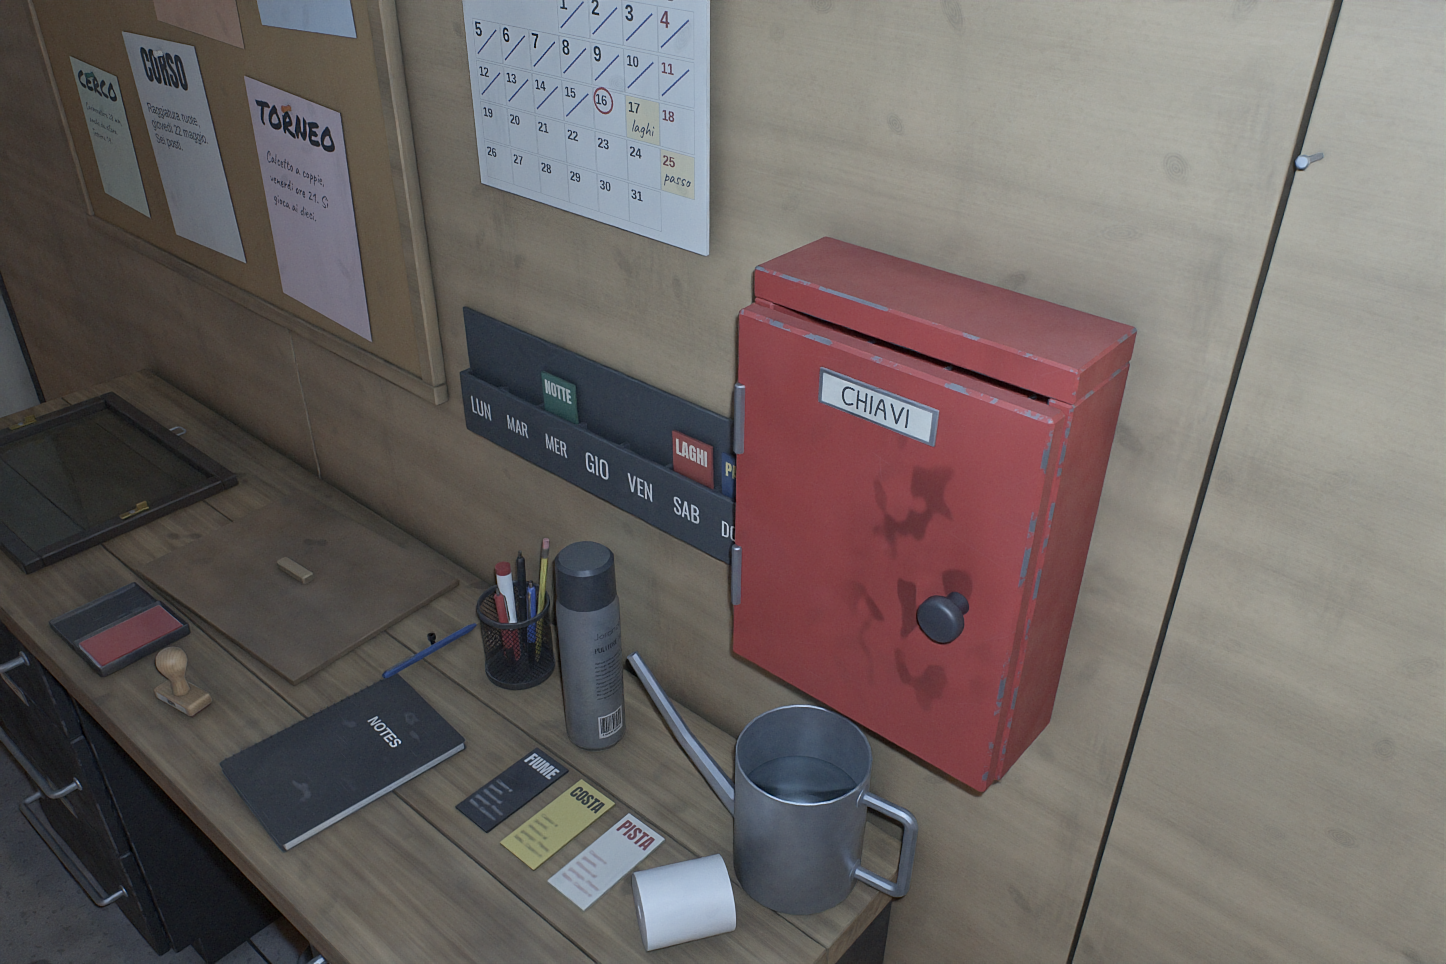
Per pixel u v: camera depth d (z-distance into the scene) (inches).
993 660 31.71
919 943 46.73
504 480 53.42
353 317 55.27
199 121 57.60
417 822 44.60
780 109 34.24
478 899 41.59
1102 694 35.21
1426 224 24.24
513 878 42.41
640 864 43.05
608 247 41.90
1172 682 33.32
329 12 46.39
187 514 62.71
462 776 46.68
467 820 44.73
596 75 37.72
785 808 38.25
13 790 91.38
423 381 53.22
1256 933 35.02
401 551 59.44
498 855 43.30
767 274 32.52
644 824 44.55
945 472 30.11
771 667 38.52
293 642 53.13
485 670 51.81
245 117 54.53
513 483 52.99
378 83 46.27
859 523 32.98
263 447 69.01
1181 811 35.03
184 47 55.53
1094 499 31.89
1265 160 25.85
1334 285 25.97
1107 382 29.10
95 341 83.64
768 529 35.73
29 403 99.11
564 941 40.15
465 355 51.25
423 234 49.11
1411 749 29.27
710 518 43.10
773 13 33.00
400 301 51.99
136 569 57.80
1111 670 34.61
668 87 35.86
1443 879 30.14
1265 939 34.89
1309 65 24.48
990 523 29.81
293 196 54.35
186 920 74.20
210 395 73.10
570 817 44.79
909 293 31.15
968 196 31.25
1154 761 34.94
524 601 51.52
